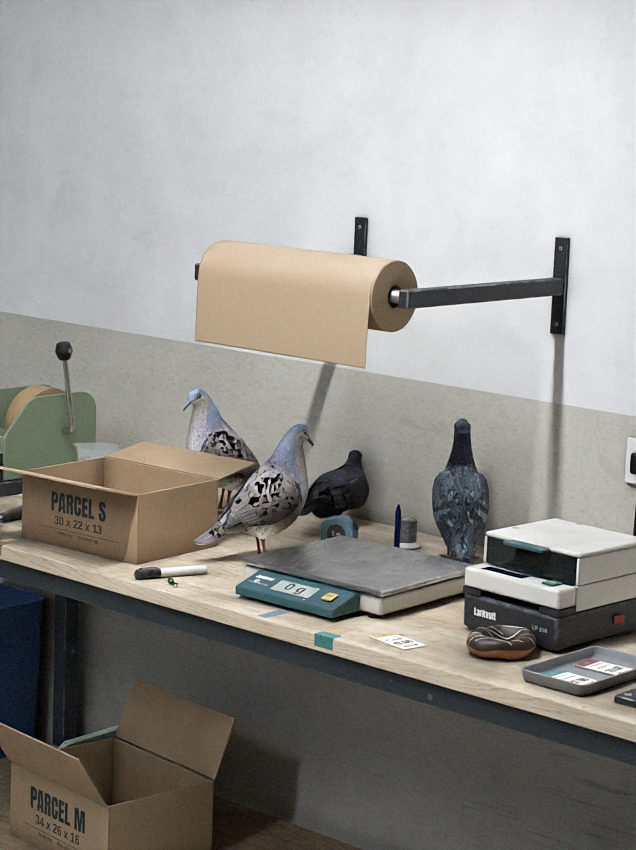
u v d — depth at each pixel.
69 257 4.802
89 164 4.724
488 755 4.104
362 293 3.554
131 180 4.636
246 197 4.402
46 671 5.004
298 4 4.250
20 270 4.924
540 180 3.885
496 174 3.953
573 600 3.323
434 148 4.048
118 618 4.808
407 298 3.537
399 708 4.250
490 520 4.043
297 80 4.272
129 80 4.609
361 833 4.356
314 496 4.058
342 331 3.588
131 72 4.602
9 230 4.937
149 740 4.385
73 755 4.395
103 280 4.731
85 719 4.923
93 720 4.904
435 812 4.212
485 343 4.010
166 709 4.378
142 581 3.680
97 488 3.691
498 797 4.098
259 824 4.430
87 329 4.783
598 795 3.933
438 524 3.876
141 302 4.653
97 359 4.770
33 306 4.905
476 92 3.966
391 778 4.284
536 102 3.874
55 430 4.433
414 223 4.100
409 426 4.159
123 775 4.444
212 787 4.217
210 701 4.627
